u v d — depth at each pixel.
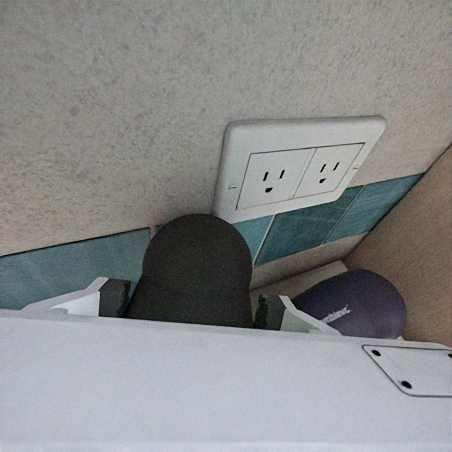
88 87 0.089
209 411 0.050
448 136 0.234
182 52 0.093
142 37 0.085
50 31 0.075
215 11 0.088
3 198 0.106
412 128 0.198
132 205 0.138
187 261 0.111
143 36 0.085
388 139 0.195
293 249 0.282
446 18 0.132
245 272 0.124
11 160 0.096
